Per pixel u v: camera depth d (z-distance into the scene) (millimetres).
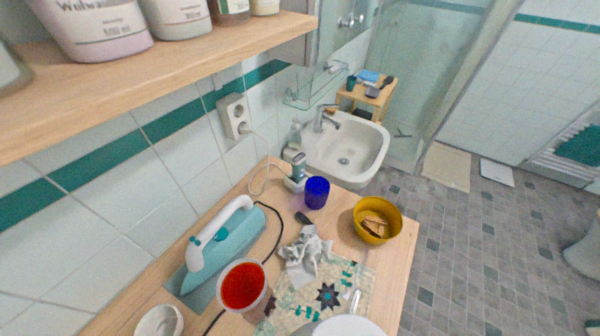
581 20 1490
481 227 1749
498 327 1281
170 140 477
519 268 1536
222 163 665
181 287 496
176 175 529
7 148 150
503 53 1786
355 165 1138
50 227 350
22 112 164
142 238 516
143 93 211
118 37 229
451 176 2122
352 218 701
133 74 218
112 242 454
